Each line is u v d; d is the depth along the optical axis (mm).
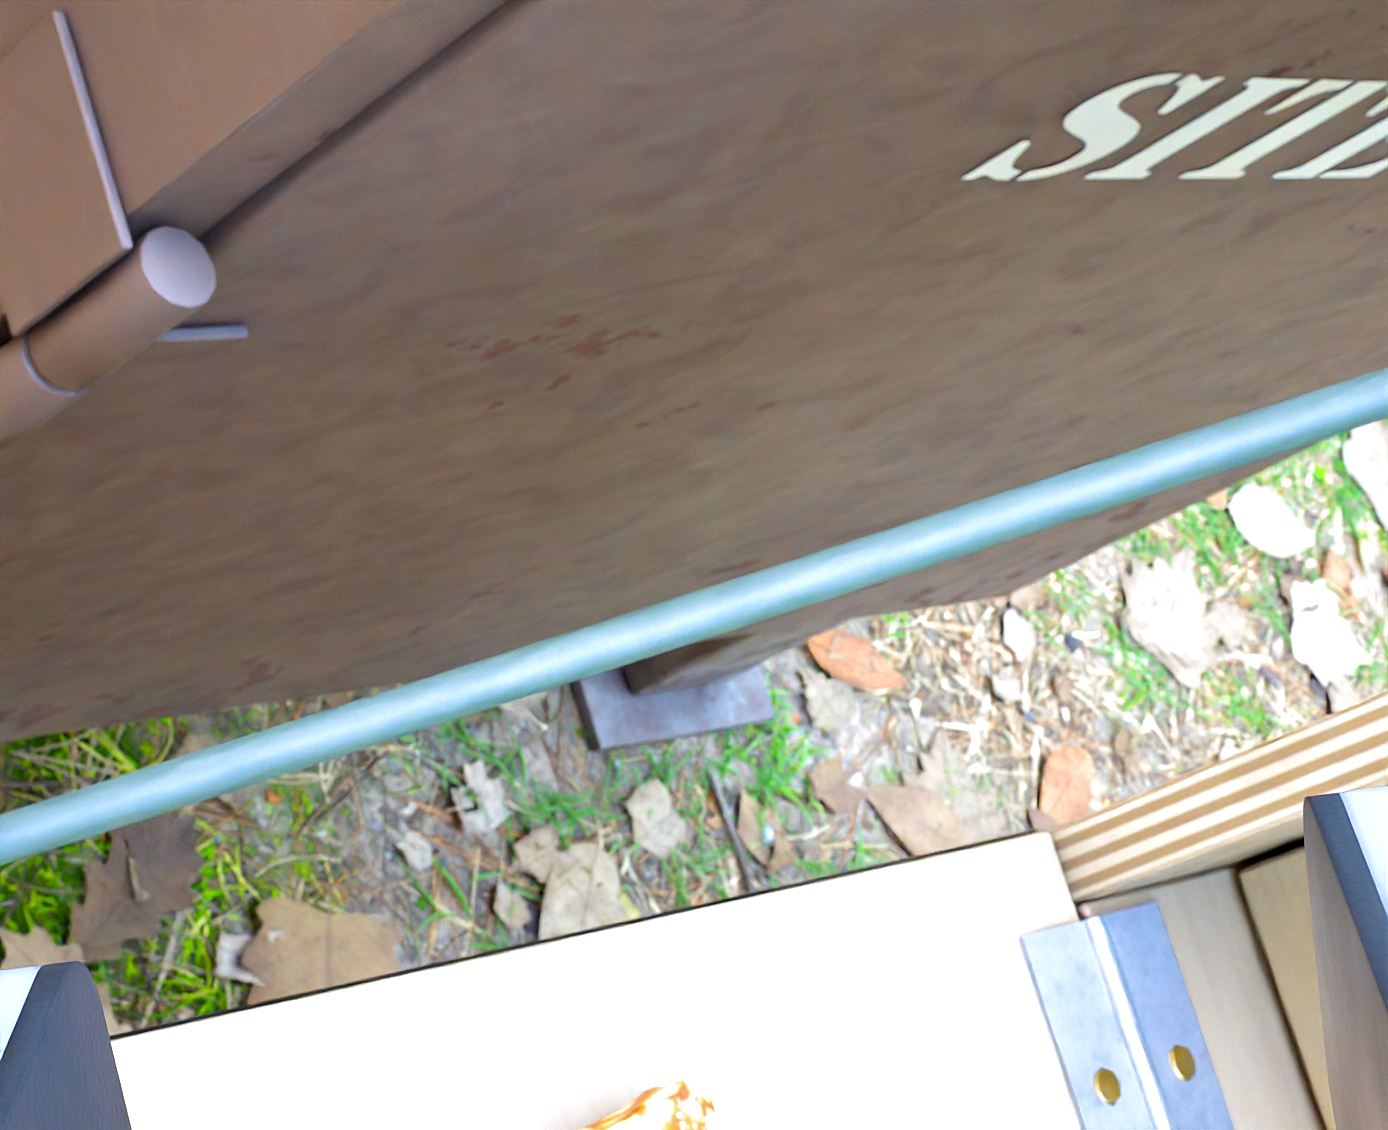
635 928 458
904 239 840
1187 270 967
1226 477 1318
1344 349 1148
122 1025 1242
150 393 753
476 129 665
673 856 1459
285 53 625
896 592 1332
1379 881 163
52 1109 170
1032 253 893
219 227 684
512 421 890
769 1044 466
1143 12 727
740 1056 462
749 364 911
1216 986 535
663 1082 451
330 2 615
